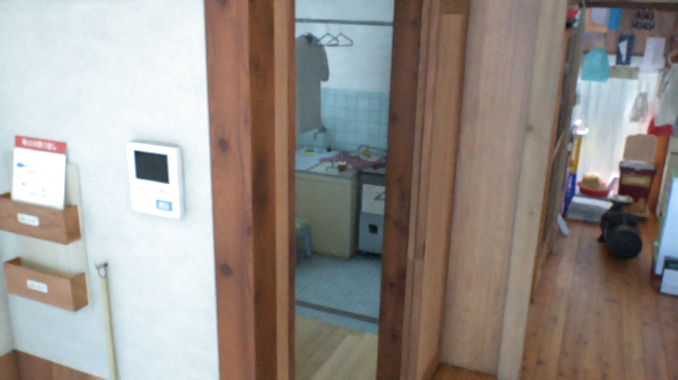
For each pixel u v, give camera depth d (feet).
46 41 4.792
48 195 5.113
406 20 7.600
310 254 14.907
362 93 16.094
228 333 4.794
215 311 4.812
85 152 4.936
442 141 8.629
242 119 4.215
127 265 5.080
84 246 5.212
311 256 14.955
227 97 4.218
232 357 4.845
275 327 5.009
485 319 10.083
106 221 5.045
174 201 4.573
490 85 9.054
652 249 15.862
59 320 5.638
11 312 5.906
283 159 4.754
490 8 8.770
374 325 11.806
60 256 5.367
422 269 8.431
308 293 13.047
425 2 7.382
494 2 8.726
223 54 4.140
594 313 12.459
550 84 8.585
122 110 4.659
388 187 8.303
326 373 10.241
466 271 9.996
